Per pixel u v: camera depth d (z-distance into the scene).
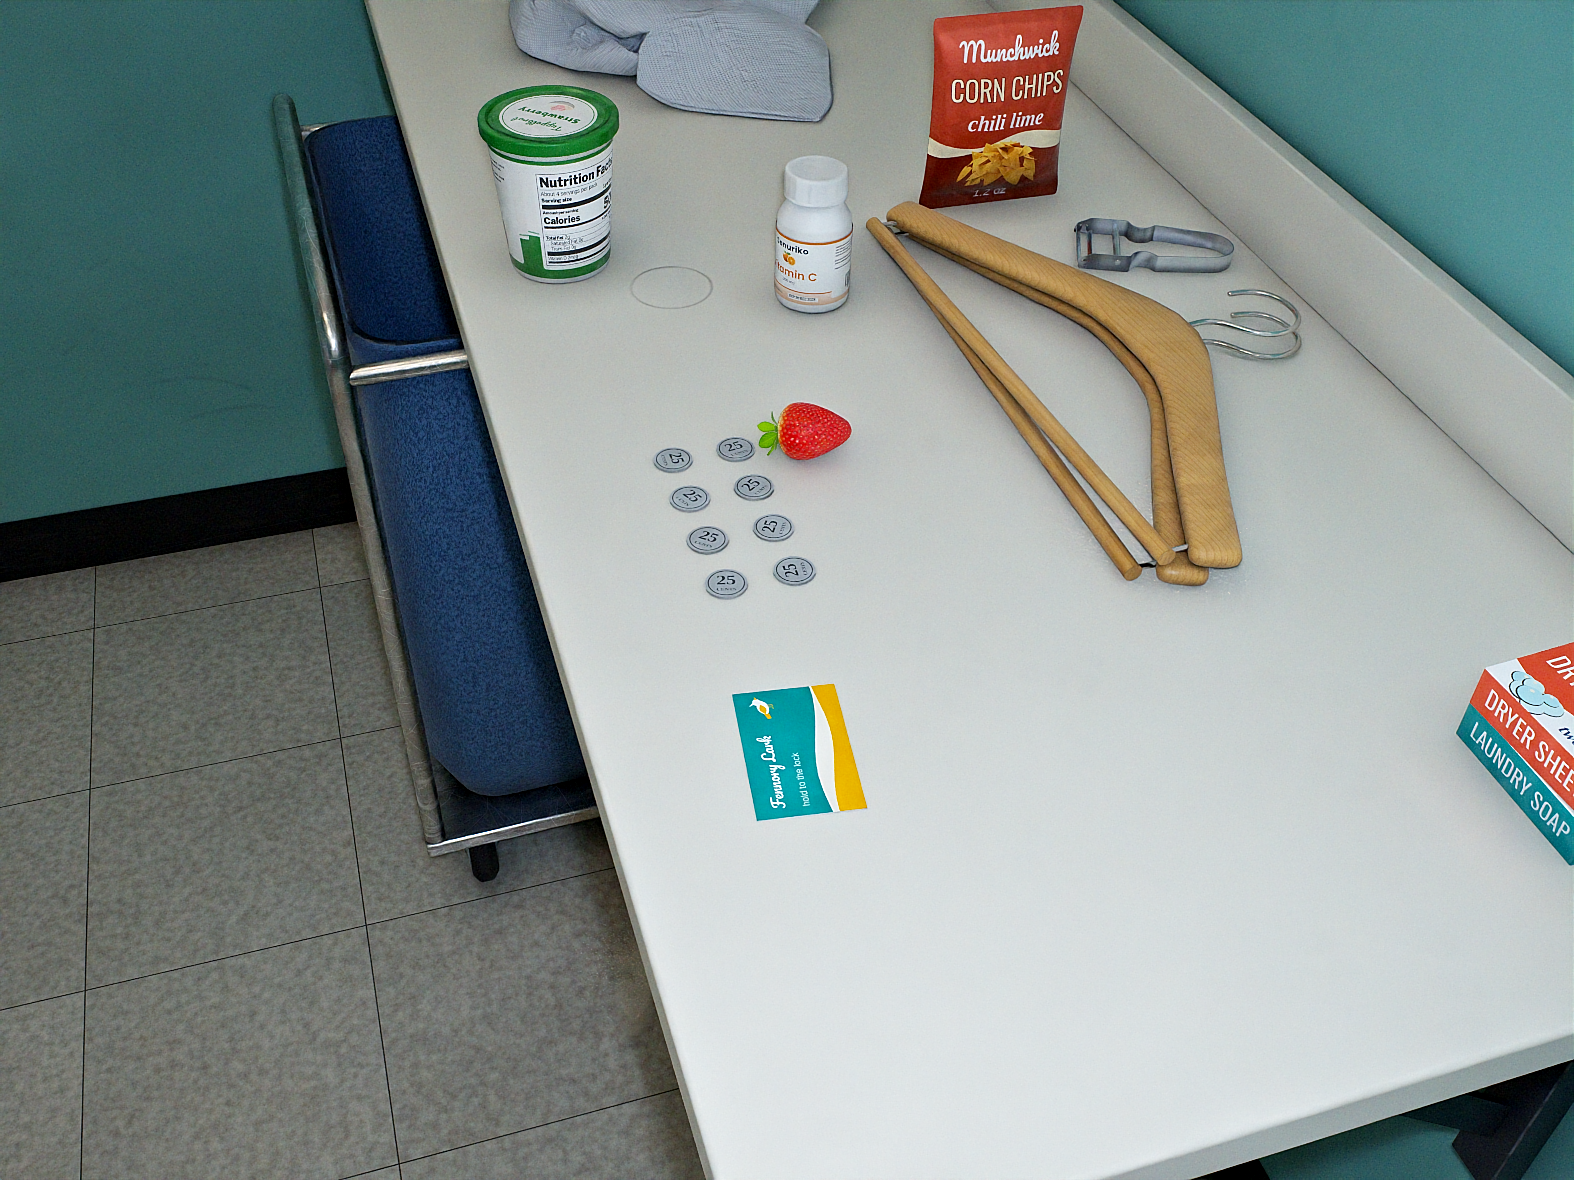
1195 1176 0.636
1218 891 0.712
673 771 0.759
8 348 1.976
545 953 1.746
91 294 1.964
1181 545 0.863
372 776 1.937
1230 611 0.856
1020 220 1.187
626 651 0.822
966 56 1.111
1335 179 1.079
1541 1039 0.658
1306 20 1.077
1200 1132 0.621
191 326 2.033
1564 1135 1.036
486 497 1.429
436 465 1.390
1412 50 0.980
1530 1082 1.007
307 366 2.123
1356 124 1.046
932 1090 0.633
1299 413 1.001
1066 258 1.145
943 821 0.739
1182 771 0.767
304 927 1.765
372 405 1.360
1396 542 0.905
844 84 1.366
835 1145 0.614
